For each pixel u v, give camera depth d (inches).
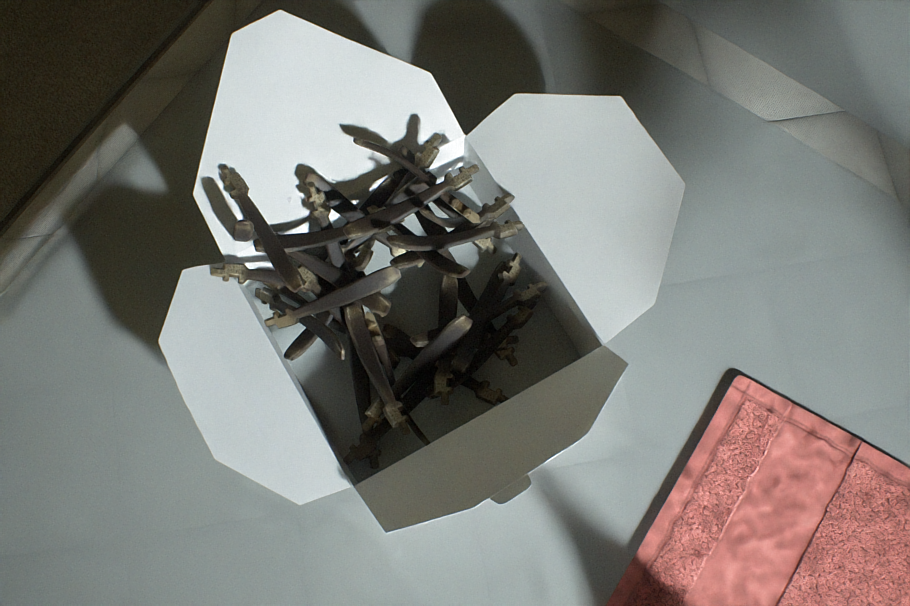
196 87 29.92
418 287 28.06
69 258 28.35
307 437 25.26
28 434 26.88
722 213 28.69
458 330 26.55
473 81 29.93
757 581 25.48
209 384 24.94
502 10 30.65
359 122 27.33
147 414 27.04
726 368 27.38
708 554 25.69
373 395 27.18
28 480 26.52
